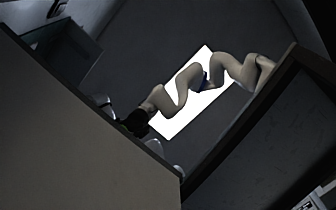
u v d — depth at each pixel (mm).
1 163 240
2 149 252
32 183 261
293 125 546
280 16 2069
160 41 2239
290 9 1769
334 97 466
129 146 495
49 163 304
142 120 776
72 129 388
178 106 873
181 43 2248
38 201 252
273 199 701
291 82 485
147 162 509
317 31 1565
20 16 457
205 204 703
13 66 354
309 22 1592
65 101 418
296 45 434
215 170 623
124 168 434
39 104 357
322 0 1358
